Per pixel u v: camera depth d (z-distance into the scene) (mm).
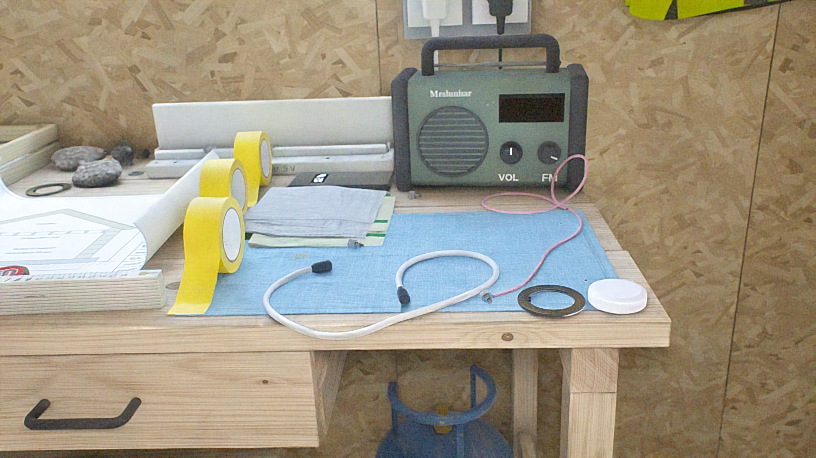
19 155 1133
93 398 685
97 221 928
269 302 677
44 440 705
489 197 945
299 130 1132
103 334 649
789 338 1335
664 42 1155
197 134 1143
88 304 678
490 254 763
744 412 1398
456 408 1431
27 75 1230
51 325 656
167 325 646
